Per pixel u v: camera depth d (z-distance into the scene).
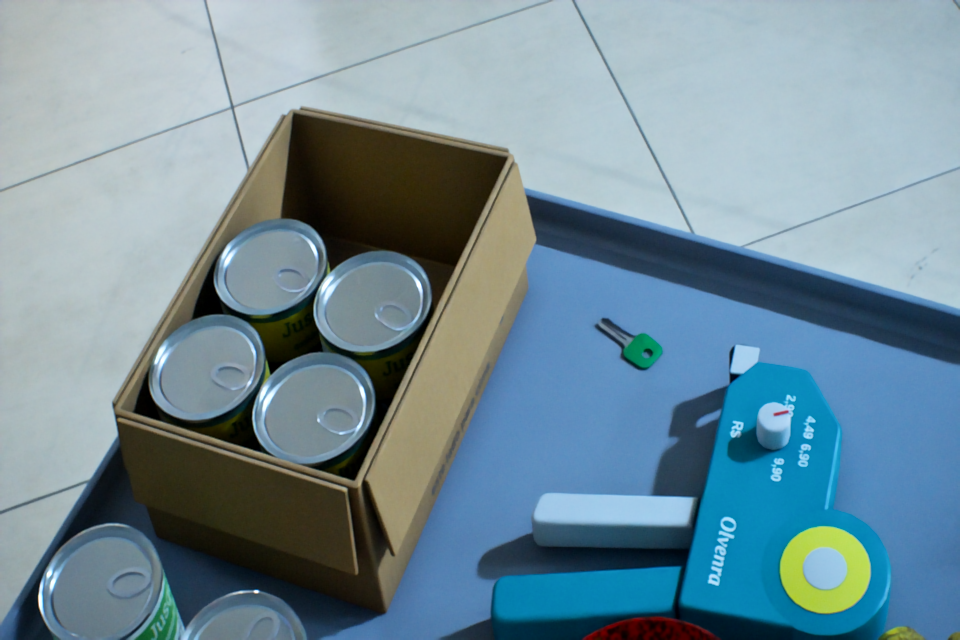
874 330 1.097
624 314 1.134
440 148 1.106
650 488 1.041
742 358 1.052
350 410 0.978
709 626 0.944
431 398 0.997
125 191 2.630
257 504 0.971
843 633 0.915
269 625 0.899
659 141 2.545
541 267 1.171
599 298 1.146
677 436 1.064
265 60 2.790
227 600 0.912
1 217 2.632
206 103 2.740
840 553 0.946
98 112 2.765
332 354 1.004
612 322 1.128
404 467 0.973
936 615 0.955
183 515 1.007
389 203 1.160
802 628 0.920
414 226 1.164
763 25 2.688
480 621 0.996
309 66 2.764
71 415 2.346
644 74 2.646
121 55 2.855
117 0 2.960
